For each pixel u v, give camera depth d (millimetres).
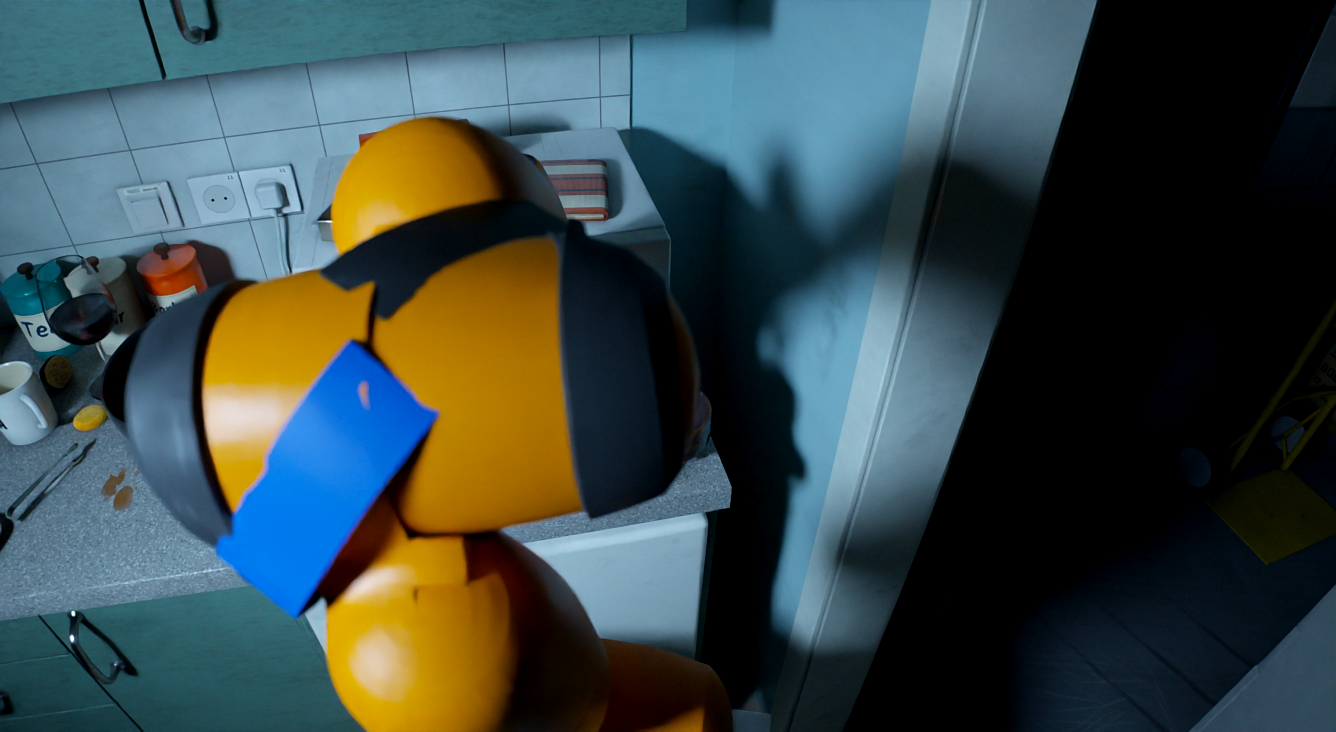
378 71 1176
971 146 754
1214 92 1662
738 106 1333
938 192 787
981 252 845
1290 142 1747
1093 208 1799
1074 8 681
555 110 1290
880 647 1584
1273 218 1904
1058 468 2323
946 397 986
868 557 1179
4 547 913
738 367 1553
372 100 1202
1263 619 1902
